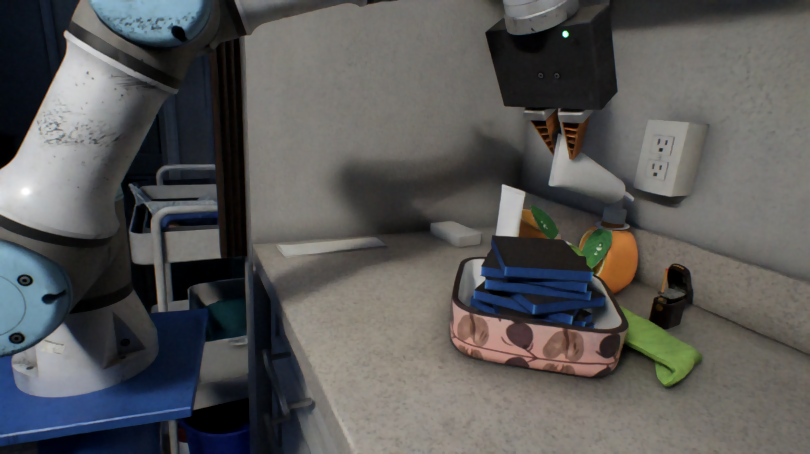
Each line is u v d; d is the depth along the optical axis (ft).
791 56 2.027
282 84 2.658
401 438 1.332
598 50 1.375
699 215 2.416
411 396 1.518
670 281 2.193
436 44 3.009
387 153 3.075
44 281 1.075
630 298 2.438
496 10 3.132
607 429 1.437
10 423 1.390
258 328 3.024
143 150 18.090
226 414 4.719
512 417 1.455
